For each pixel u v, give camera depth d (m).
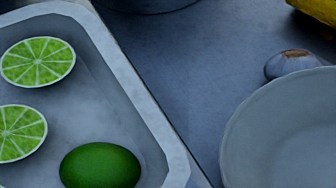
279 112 0.668
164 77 0.743
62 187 0.481
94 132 0.497
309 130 0.691
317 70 0.653
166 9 0.769
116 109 0.502
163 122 0.474
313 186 0.670
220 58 0.749
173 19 0.773
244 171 0.643
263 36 0.757
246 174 0.644
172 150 0.465
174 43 0.760
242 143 0.648
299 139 0.689
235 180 0.625
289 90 0.661
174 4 0.764
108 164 0.469
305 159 0.682
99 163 0.469
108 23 0.776
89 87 0.513
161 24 0.772
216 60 0.748
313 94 0.669
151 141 0.477
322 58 0.742
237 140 0.643
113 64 0.495
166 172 0.466
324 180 0.672
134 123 0.491
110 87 0.505
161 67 0.749
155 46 0.760
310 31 0.757
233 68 0.743
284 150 0.685
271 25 0.763
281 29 0.760
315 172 0.676
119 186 0.469
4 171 0.489
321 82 0.662
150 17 0.776
